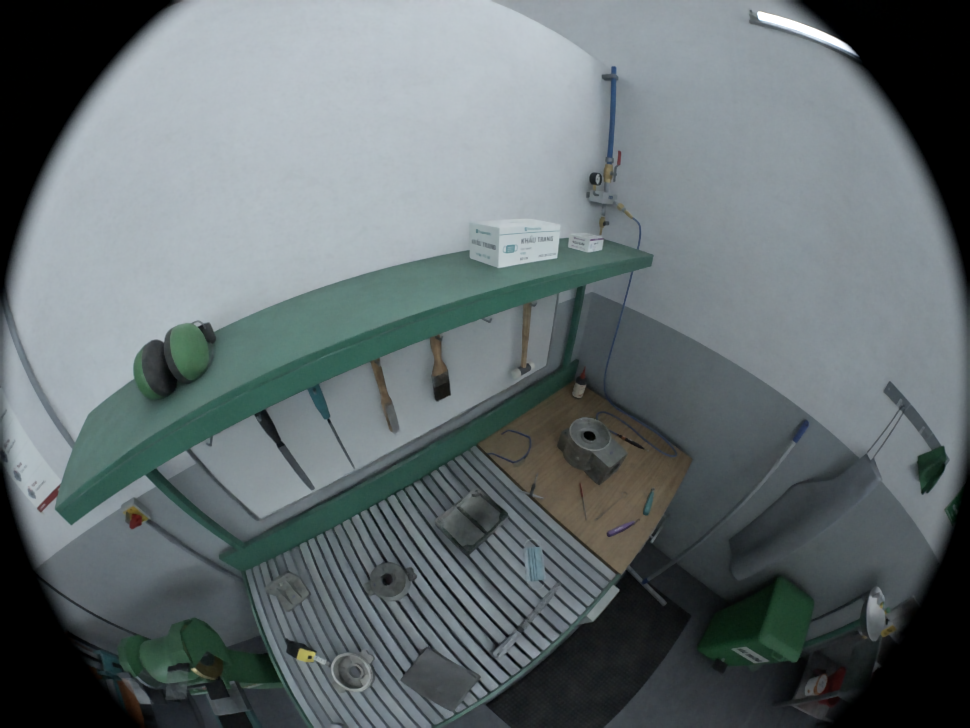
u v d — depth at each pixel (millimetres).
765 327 666
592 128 707
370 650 514
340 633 538
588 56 493
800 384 593
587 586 693
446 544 819
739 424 860
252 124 235
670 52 374
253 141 258
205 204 260
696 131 535
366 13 183
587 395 1403
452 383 913
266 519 637
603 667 902
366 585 669
